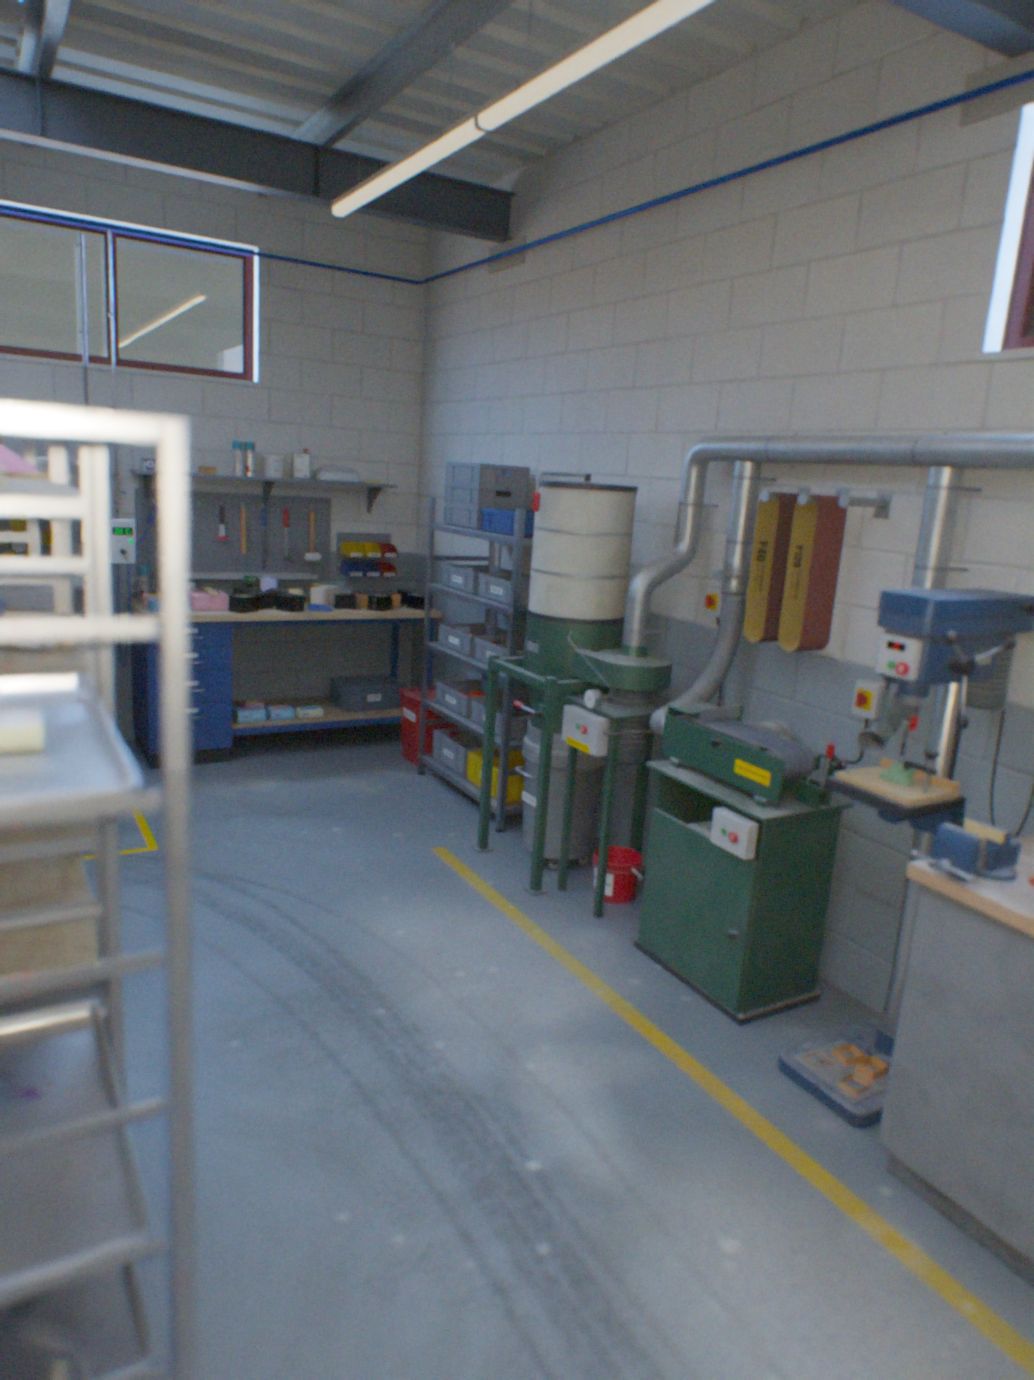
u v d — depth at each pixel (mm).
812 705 3481
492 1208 2302
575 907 3958
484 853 4457
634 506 4024
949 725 2698
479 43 3626
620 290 4349
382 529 6352
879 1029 2948
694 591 4016
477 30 3263
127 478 5487
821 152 3311
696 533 3850
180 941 1097
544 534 3986
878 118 3102
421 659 6515
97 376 5291
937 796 2578
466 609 5879
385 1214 2260
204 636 5257
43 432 913
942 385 2951
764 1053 3016
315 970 3327
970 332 2860
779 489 3567
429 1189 2349
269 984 3218
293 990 3191
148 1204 2242
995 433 2809
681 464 4048
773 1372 1922
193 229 5371
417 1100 2677
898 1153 2423
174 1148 1152
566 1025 3096
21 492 1641
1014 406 2753
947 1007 2275
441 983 3298
